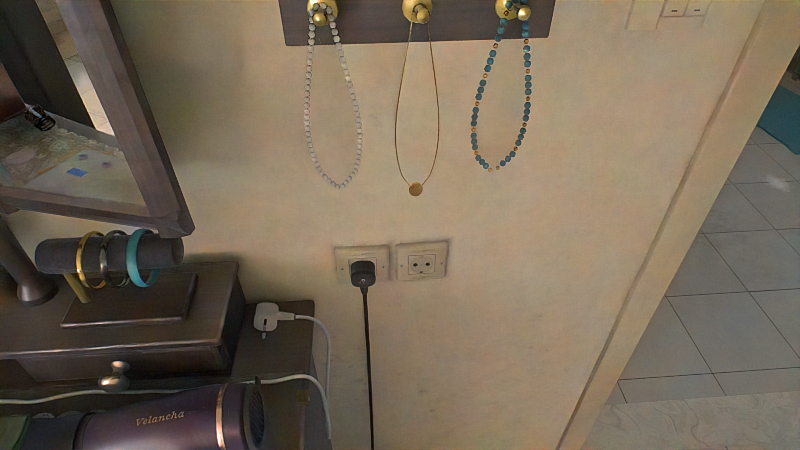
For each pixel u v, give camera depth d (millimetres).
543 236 758
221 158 623
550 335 936
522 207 716
